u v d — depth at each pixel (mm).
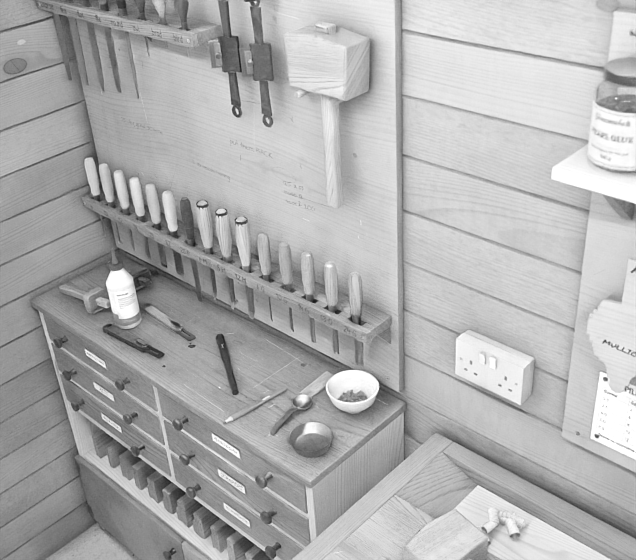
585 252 1366
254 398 1931
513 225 1470
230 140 1890
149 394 2089
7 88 2108
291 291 1888
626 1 1168
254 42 1627
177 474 2182
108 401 2294
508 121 1391
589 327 1382
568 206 1378
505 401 1670
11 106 2132
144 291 2343
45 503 2652
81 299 2304
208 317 2215
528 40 1297
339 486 1810
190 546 2316
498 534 1636
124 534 2628
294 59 1525
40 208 2289
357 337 1745
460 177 1505
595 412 1494
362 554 1570
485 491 1729
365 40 1459
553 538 1619
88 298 2235
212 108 1886
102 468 2586
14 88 2121
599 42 1220
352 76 1470
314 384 1948
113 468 2583
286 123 1735
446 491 1719
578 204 1361
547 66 1293
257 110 1781
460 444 1823
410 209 1625
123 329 2196
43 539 2696
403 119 1539
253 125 1812
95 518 2762
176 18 1807
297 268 1923
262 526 1968
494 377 1605
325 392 1932
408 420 1913
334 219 1760
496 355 1579
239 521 2044
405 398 1886
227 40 1677
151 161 2157
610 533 1573
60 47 2105
